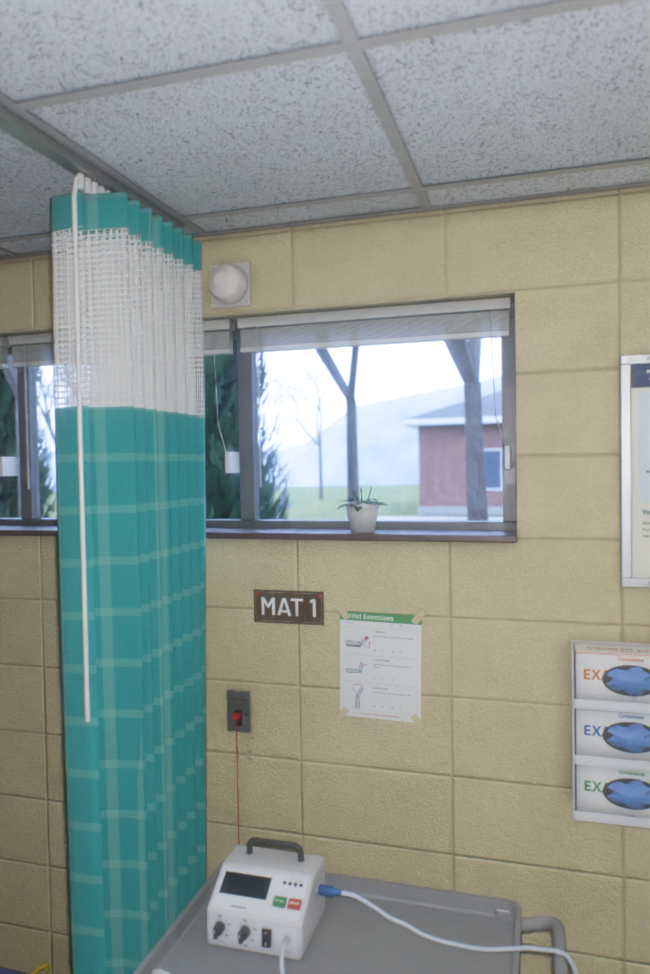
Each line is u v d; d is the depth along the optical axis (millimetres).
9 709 2234
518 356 1779
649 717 1644
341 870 1948
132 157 1493
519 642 1799
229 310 1989
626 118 1359
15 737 2231
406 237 1847
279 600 1972
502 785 1822
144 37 1078
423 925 1558
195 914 1599
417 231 1838
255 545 1989
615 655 1660
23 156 1482
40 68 1157
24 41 1083
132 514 1545
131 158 1498
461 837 1855
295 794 1979
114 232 1573
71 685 1527
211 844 2055
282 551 1967
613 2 1004
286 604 1967
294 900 1483
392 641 1888
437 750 1865
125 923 1584
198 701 1837
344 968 1429
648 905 1734
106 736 1570
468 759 1844
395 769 1898
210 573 2029
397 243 1853
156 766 1647
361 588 1908
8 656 2229
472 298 1835
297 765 1974
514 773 1813
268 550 1978
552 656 1778
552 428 1762
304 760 1968
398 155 1494
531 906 1811
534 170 1596
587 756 1666
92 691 1516
